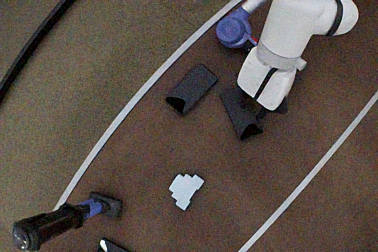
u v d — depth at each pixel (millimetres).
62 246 669
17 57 1159
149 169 639
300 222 680
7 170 1370
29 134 1336
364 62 598
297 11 258
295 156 646
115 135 618
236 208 666
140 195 650
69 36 1227
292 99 617
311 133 635
